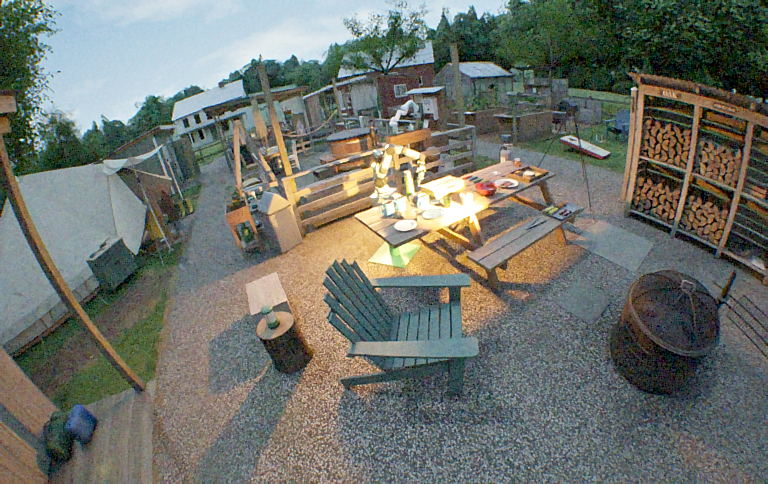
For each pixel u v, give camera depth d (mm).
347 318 1725
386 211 2671
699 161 2019
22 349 2493
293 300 3049
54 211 3791
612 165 4983
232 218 3712
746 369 955
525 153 6299
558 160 5596
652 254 2488
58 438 1237
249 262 3947
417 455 1493
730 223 1782
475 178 3167
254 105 7291
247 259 4034
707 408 976
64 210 3985
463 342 1547
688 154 2267
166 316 3098
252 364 2327
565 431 1370
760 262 1498
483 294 2636
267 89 3366
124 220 4649
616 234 2958
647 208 2918
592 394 1514
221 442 1663
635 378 1412
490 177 3157
